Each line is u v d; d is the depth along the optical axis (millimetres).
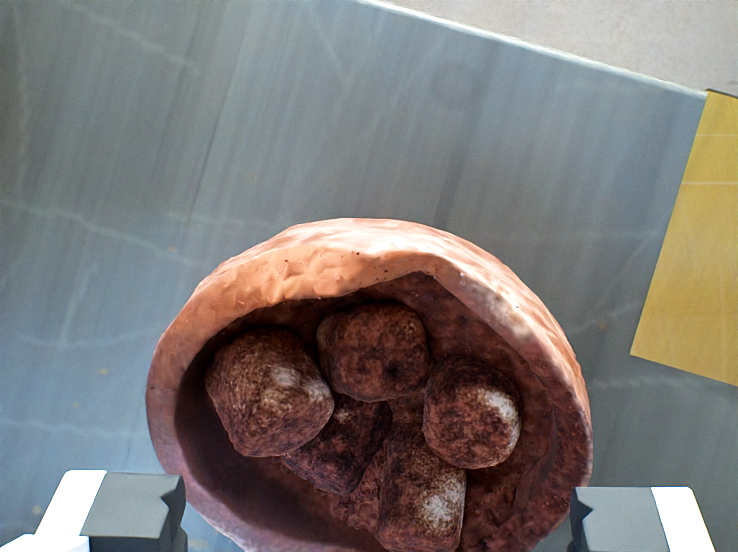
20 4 225
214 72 222
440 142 220
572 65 218
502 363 191
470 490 203
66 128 224
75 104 224
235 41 222
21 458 227
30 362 226
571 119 218
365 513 210
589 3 966
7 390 226
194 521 225
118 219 224
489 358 192
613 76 217
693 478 218
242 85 222
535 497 196
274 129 222
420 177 220
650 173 217
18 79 225
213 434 204
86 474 166
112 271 225
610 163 218
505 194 219
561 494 193
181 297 224
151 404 191
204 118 223
